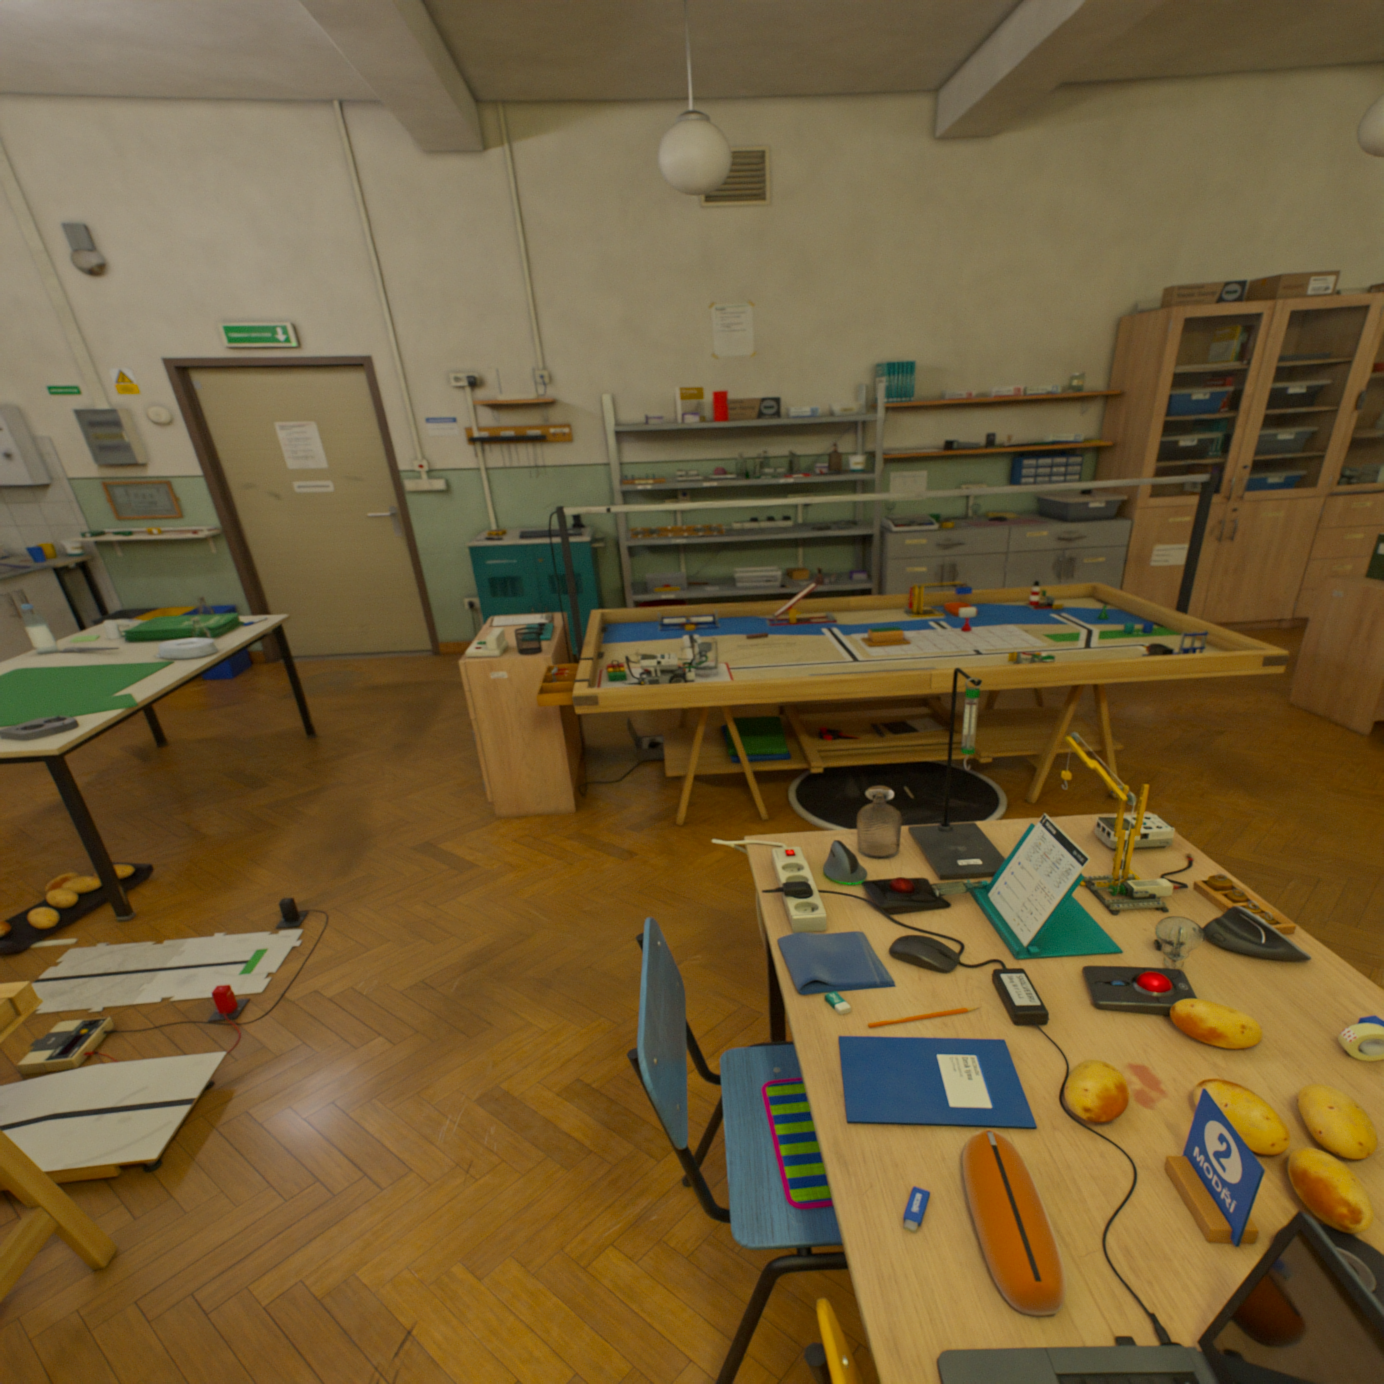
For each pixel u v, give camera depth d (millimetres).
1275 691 4358
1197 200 4834
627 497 5286
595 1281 1582
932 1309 879
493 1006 2284
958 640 3244
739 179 4633
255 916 2750
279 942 2601
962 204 4751
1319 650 3993
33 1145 1861
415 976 2420
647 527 5134
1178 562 5165
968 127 4451
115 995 2408
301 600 5539
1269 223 4910
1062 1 3289
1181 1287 896
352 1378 1461
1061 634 3267
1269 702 4214
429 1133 1904
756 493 5330
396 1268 1625
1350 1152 1004
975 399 4948
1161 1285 898
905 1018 1255
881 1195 996
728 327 4919
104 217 4532
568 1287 1575
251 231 4589
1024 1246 890
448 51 3801
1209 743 3765
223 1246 1689
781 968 1381
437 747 4066
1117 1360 823
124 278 4645
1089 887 1563
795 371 5043
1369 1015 1250
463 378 4899
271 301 4724
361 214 4570
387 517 5348
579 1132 1886
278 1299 1588
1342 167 4827
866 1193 998
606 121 4487
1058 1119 1088
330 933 2639
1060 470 5257
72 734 2569
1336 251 4998
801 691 2697
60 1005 2382
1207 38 4127
